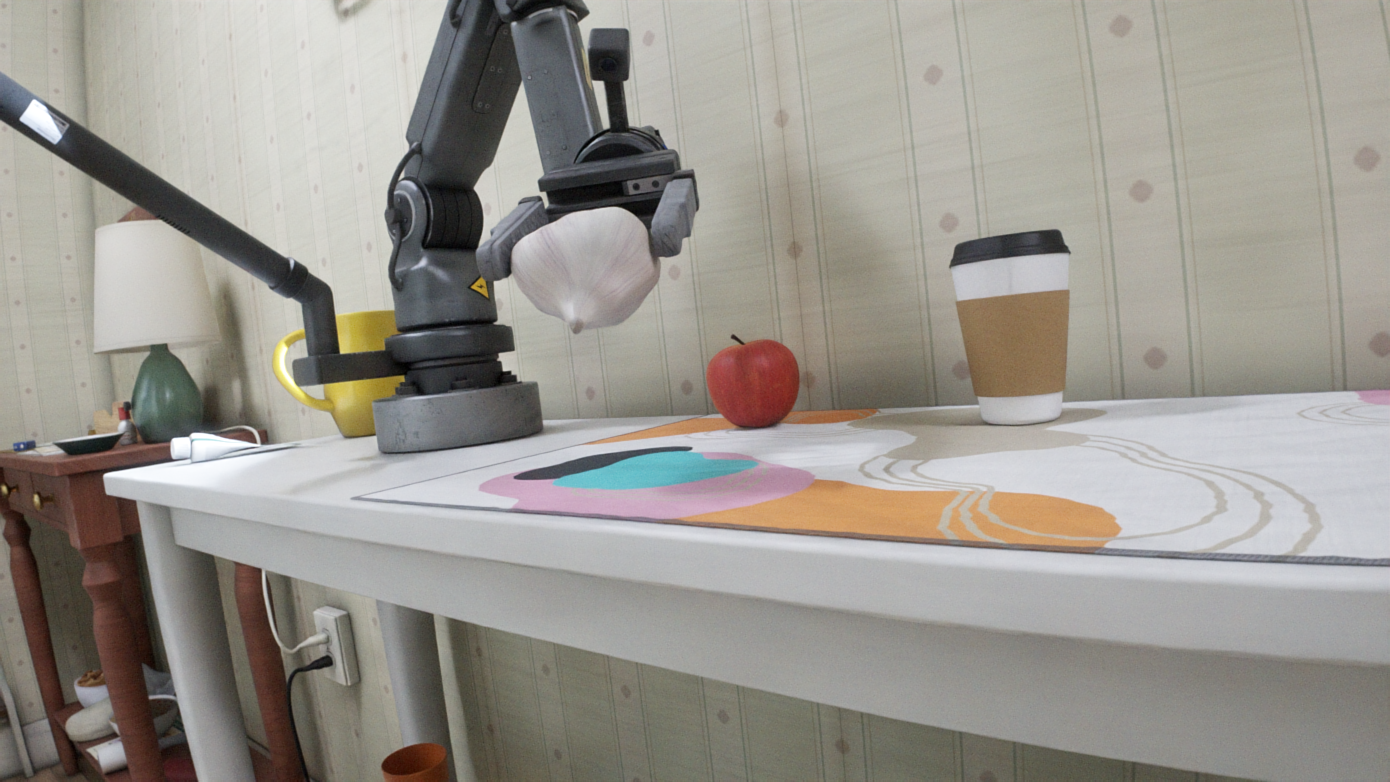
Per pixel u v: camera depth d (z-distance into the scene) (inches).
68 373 70.85
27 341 67.97
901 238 22.97
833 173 24.04
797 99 24.48
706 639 12.69
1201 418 14.91
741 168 26.06
